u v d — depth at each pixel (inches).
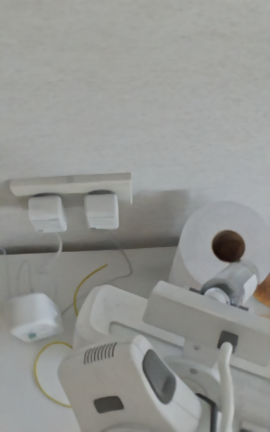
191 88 17.83
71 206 26.99
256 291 32.73
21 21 13.97
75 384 11.89
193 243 25.28
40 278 33.93
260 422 13.27
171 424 10.85
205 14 14.14
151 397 10.90
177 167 24.18
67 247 35.94
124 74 16.83
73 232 32.77
